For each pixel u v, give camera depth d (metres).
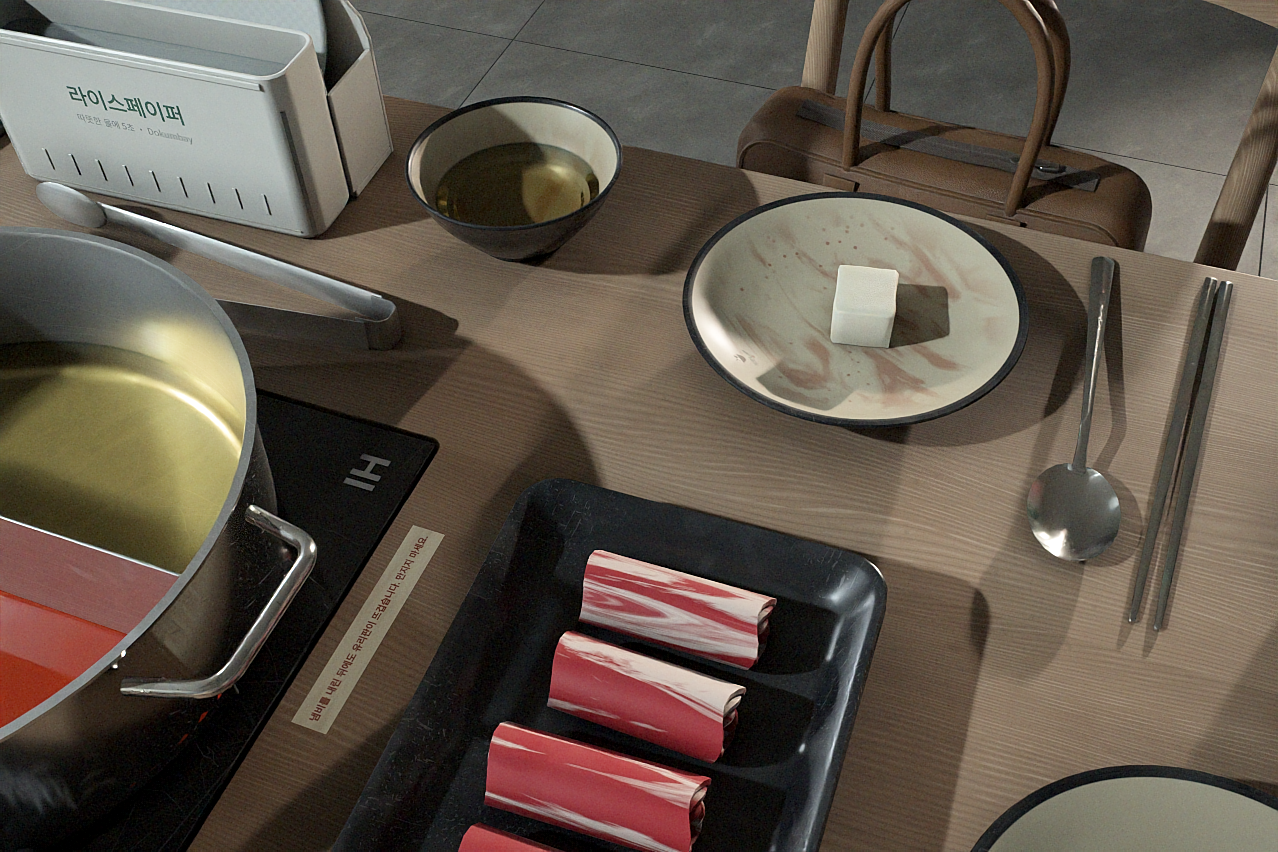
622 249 0.709
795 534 0.577
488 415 0.629
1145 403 0.624
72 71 0.680
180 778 0.506
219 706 0.517
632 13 2.235
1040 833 0.463
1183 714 0.514
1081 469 0.588
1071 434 0.612
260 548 0.526
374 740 0.515
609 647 0.498
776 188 0.741
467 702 0.506
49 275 0.606
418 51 2.173
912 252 0.683
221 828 0.492
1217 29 2.157
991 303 0.649
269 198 0.702
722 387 0.638
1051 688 0.523
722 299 0.659
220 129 0.675
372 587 0.564
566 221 0.654
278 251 0.715
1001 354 0.619
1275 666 0.527
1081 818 0.467
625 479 0.601
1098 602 0.549
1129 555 0.565
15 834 0.462
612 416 0.627
